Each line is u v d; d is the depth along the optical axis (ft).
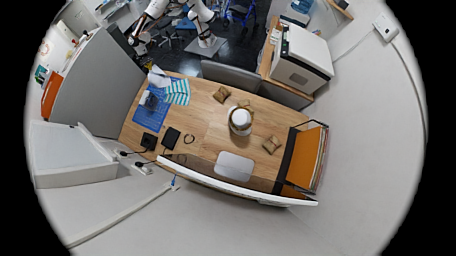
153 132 2.370
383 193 0.373
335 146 1.453
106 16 3.816
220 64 2.216
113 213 0.521
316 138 1.612
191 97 2.560
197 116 2.463
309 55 1.599
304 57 1.582
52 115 0.543
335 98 1.689
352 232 0.486
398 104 0.382
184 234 0.727
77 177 0.453
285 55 1.748
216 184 0.908
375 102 0.768
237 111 1.702
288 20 3.213
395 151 0.381
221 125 2.428
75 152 0.591
